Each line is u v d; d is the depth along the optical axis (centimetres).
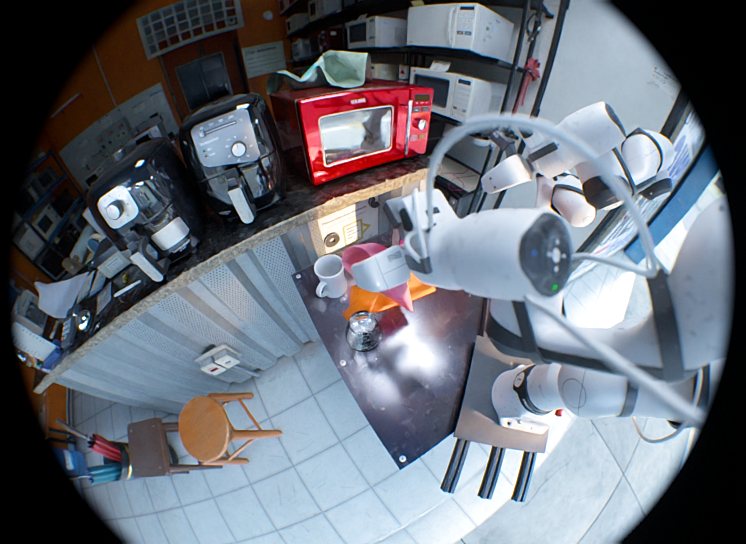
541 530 54.3
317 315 66.5
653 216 134.0
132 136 178.0
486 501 75.0
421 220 25.5
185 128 33.2
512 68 70.8
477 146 151.3
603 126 17.4
